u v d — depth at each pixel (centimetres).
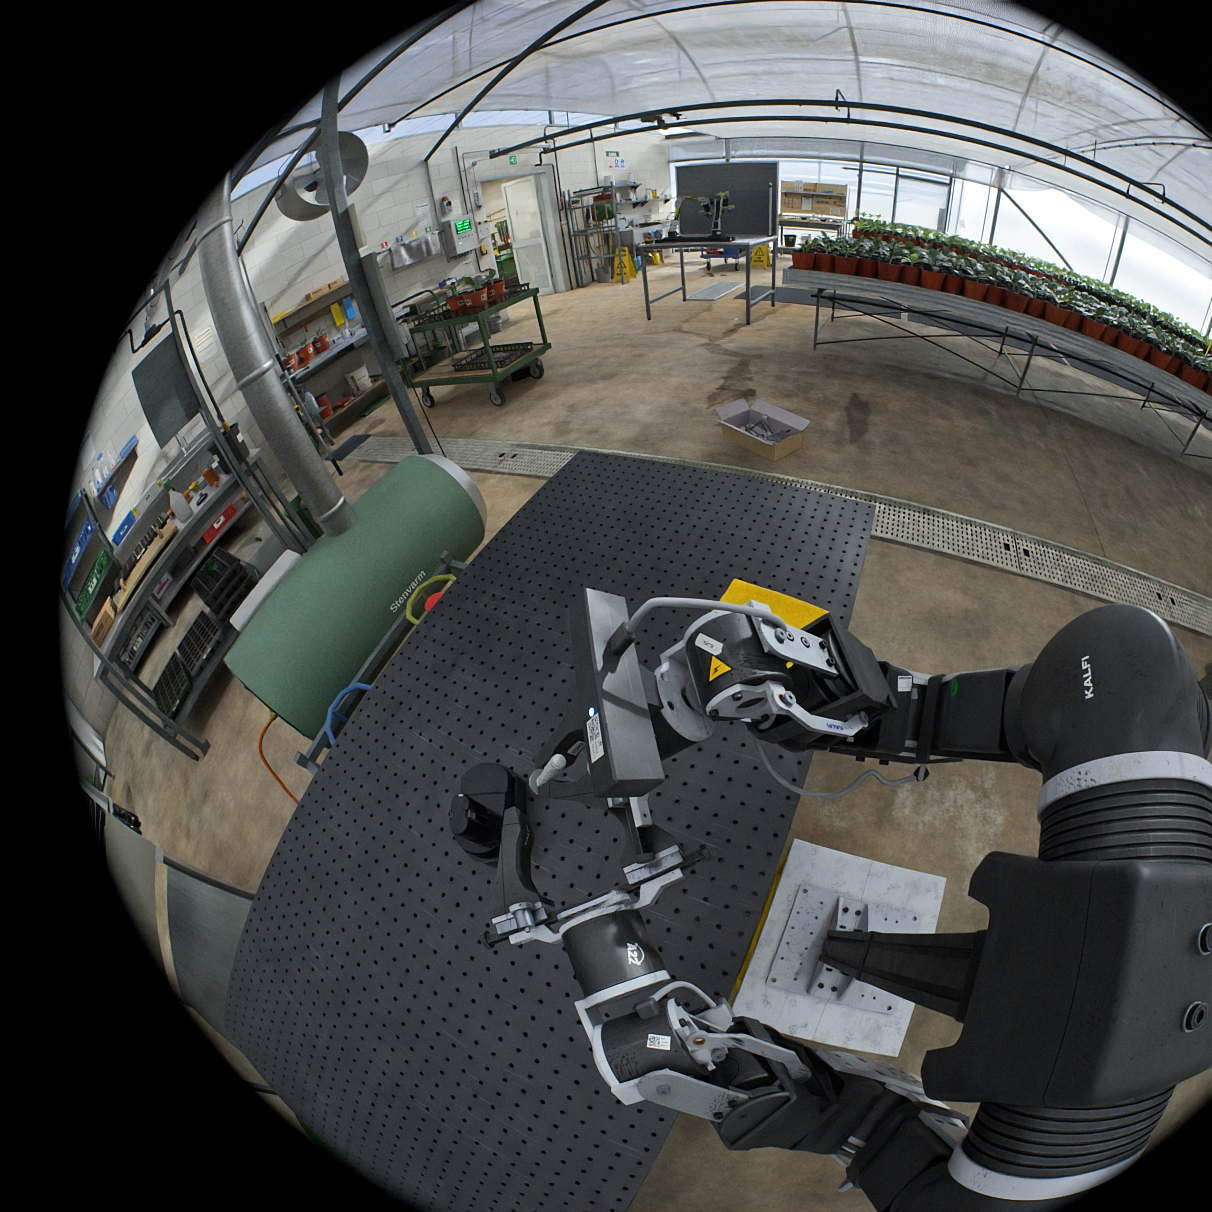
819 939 67.2
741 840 50.4
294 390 186.9
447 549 135.6
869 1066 22.9
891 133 437.6
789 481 228.3
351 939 37.5
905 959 31.3
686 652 28.2
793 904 72.0
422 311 346.0
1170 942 7.9
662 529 84.7
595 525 86.0
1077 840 15.3
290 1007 27.1
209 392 94.0
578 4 63.5
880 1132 16.5
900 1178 10.6
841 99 287.4
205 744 124.2
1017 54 78.8
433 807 51.2
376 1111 20.9
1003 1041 11.4
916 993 25.9
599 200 493.3
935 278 254.2
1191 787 12.7
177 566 189.9
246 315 50.8
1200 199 144.8
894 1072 23.2
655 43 139.2
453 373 298.0
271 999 26.4
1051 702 21.2
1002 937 16.2
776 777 36.7
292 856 42.8
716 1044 17.9
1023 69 97.1
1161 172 149.4
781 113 383.0
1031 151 311.0
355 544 107.8
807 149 589.8
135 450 113.8
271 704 80.6
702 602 23.9
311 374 283.5
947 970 23.5
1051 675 22.1
